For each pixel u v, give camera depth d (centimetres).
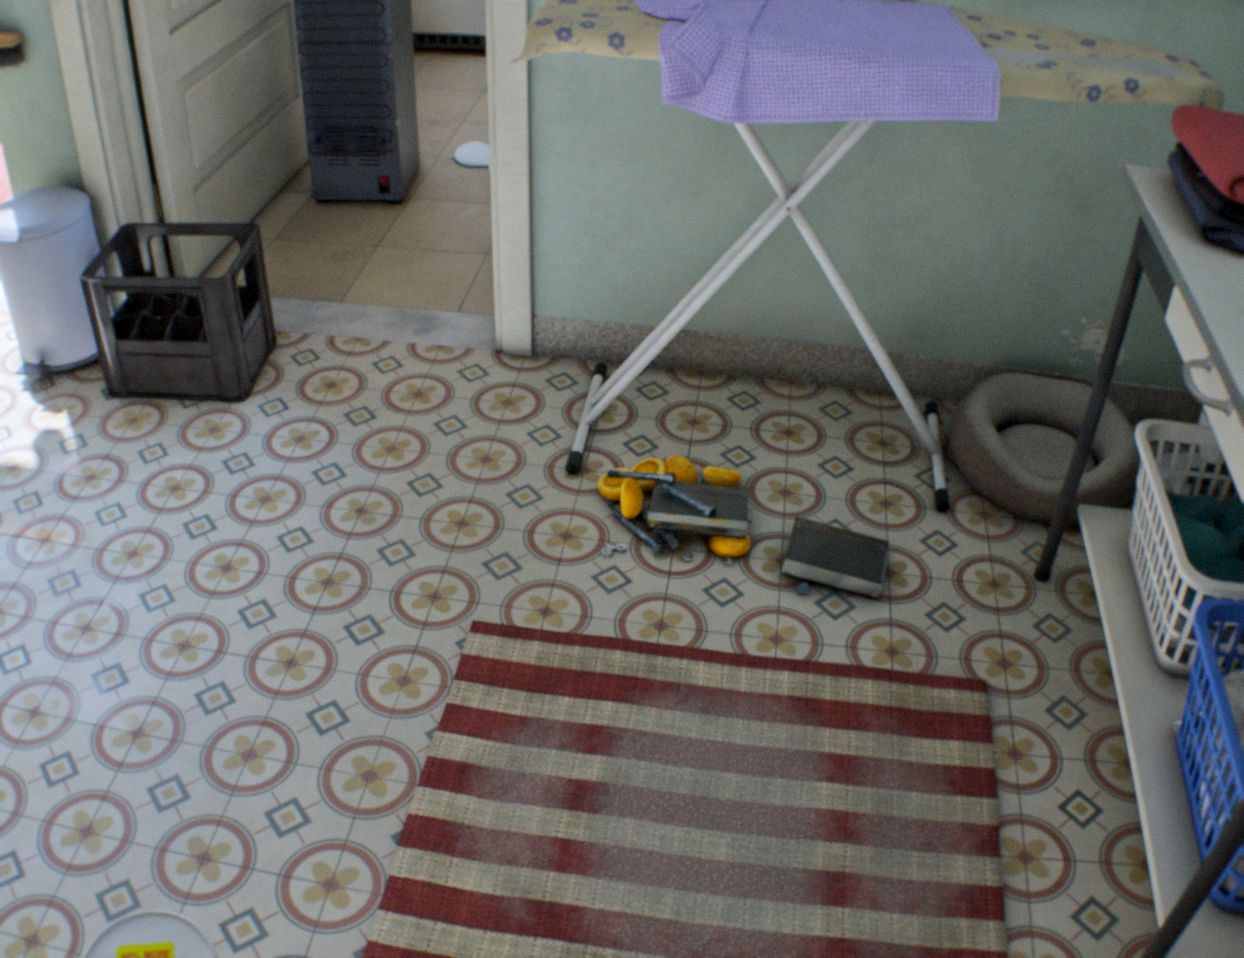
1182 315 148.3
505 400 255.0
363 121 311.2
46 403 252.4
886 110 179.6
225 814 170.1
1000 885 161.5
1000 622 204.9
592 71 226.3
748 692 191.2
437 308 284.8
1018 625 204.3
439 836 167.9
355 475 234.1
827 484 234.6
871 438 247.0
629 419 250.4
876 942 155.2
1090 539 196.7
